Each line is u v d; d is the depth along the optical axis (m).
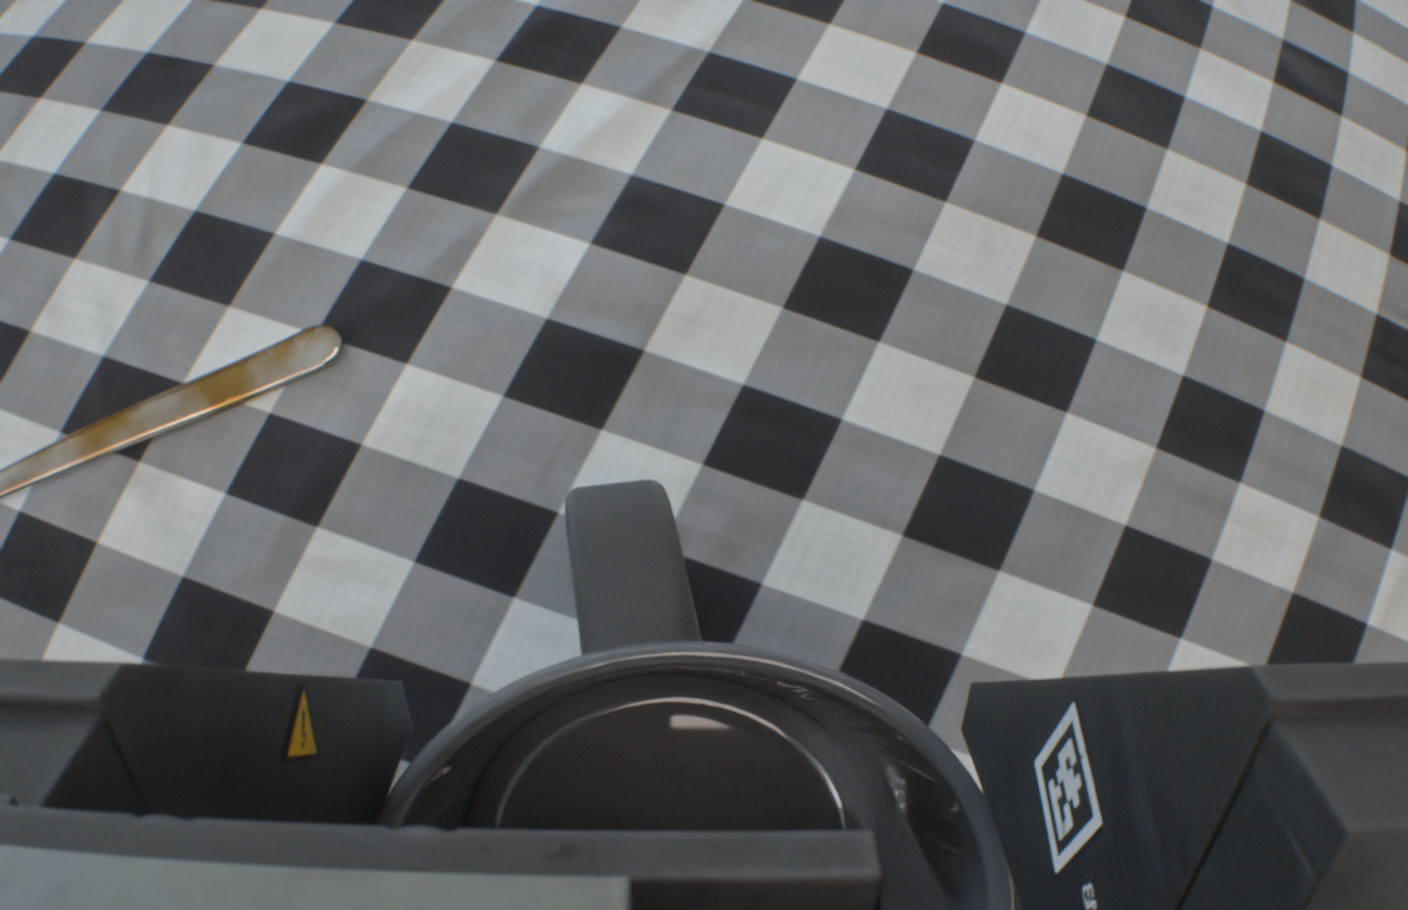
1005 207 0.254
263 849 0.061
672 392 0.245
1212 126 0.261
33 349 0.238
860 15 0.258
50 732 0.075
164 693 0.088
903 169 0.254
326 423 0.240
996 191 0.255
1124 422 0.250
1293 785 0.075
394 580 0.237
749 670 0.155
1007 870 0.152
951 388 0.248
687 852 0.062
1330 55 0.268
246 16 0.250
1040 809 0.134
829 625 0.241
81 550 0.234
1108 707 0.112
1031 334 0.251
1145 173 0.258
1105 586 0.246
